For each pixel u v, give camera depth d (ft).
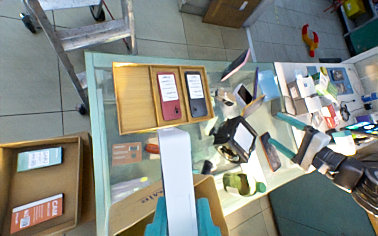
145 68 1.871
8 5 4.062
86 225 3.771
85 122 4.163
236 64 2.141
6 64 3.800
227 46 7.286
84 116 4.182
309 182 4.949
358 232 4.207
